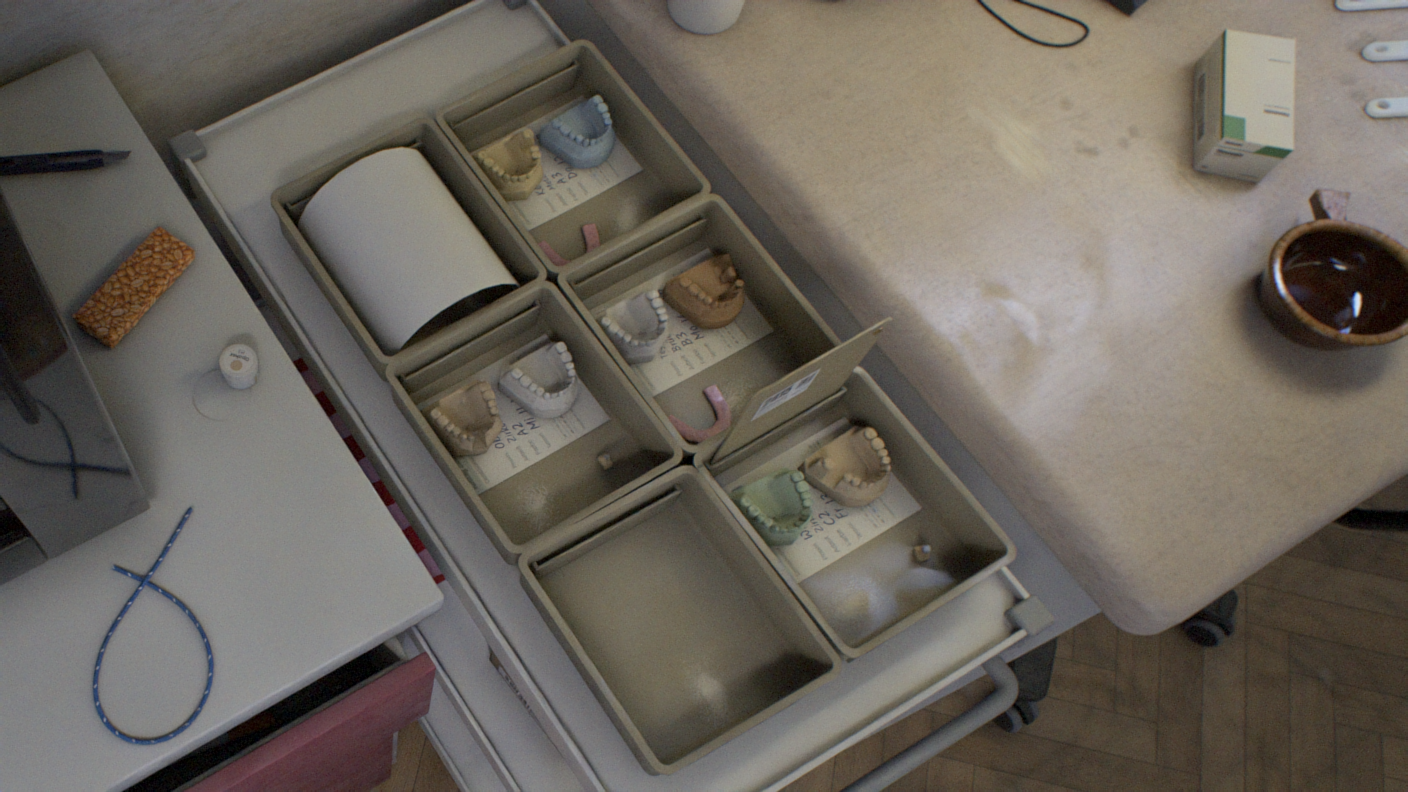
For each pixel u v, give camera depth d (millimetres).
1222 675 1916
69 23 1145
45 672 938
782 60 1148
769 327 1097
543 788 1275
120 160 1108
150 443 1008
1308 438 1009
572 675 988
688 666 987
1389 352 1038
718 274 1101
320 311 1111
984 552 1002
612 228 1137
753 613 1003
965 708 1898
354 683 1126
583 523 982
